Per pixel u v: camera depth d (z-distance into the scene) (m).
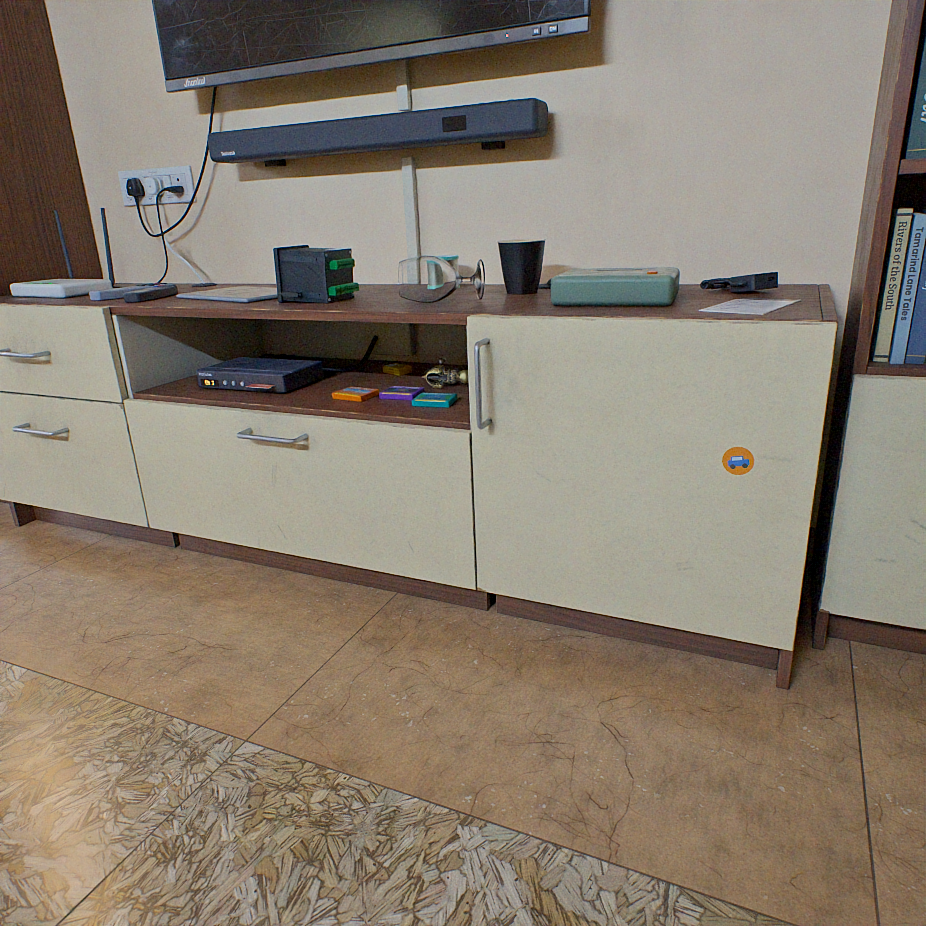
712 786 0.910
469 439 1.148
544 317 1.034
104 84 1.771
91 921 0.771
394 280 1.612
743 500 0.994
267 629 1.300
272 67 1.460
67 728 1.068
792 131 1.208
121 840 0.870
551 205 1.413
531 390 1.074
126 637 1.296
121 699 1.127
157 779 0.962
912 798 0.881
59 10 1.755
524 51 1.342
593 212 1.384
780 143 1.220
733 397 0.955
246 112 1.631
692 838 0.837
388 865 0.820
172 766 0.983
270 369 1.436
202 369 1.465
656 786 0.913
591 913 0.754
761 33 1.182
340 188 1.594
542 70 1.340
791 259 1.270
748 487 0.985
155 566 1.559
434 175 1.493
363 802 0.908
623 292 1.084
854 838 0.829
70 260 1.891
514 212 1.448
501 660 1.181
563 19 1.212
